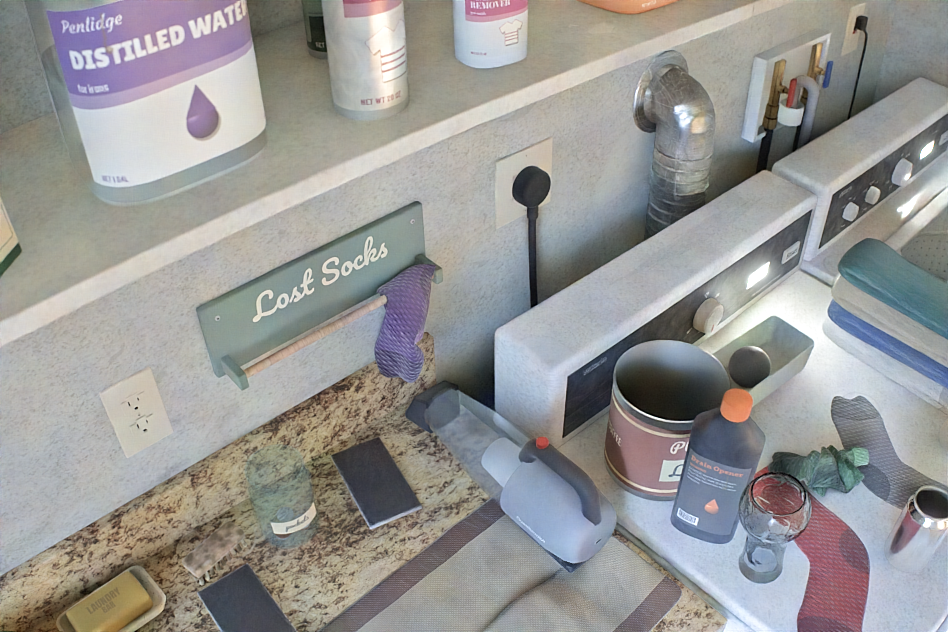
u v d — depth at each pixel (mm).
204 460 1140
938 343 1246
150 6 546
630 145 1436
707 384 1193
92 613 1027
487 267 1347
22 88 740
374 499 1201
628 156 1449
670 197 1455
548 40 837
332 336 1195
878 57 1955
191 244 607
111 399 986
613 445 1181
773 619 1036
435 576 1108
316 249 1088
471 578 1105
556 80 775
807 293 1521
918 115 1700
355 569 1122
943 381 1266
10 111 743
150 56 566
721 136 1625
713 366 1166
